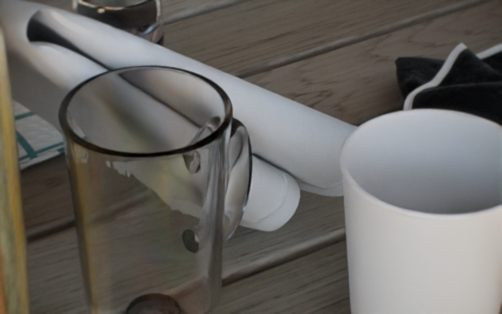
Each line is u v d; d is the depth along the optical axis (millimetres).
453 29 1015
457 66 899
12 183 646
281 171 780
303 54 989
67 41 674
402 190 722
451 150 711
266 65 976
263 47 993
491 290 675
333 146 762
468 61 897
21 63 682
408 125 706
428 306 667
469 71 892
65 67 660
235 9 1038
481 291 669
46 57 651
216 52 988
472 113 852
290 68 971
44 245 811
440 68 922
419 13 1034
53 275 789
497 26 1019
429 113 704
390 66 973
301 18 1027
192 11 1037
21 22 640
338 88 950
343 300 773
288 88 950
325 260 801
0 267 650
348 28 1016
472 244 646
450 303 667
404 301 669
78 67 664
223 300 772
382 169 712
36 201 845
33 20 679
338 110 928
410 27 1017
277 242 814
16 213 656
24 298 685
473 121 699
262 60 979
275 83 955
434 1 1049
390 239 651
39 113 754
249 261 800
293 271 793
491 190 706
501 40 1002
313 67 972
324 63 976
